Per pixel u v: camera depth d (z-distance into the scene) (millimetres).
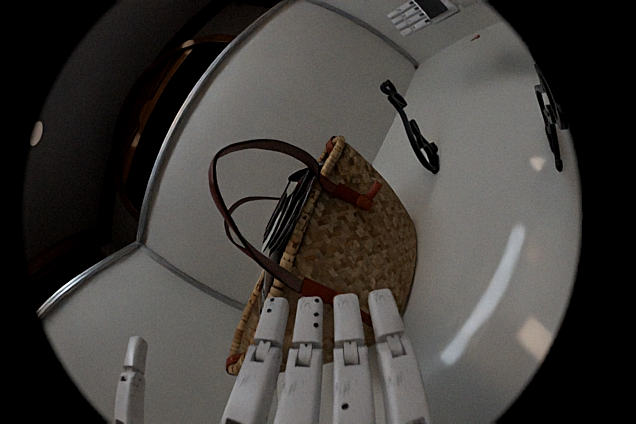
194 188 528
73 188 436
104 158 707
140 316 301
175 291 490
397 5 237
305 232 217
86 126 376
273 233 192
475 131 189
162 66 484
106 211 891
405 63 504
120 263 380
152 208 515
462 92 227
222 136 506
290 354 61
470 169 194
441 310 158
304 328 72
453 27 169
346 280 197
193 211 543
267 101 499
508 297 74
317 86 505
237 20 725
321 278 192
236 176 540
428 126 344
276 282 173
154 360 222
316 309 82
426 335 156
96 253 549
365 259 214
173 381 207
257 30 416
